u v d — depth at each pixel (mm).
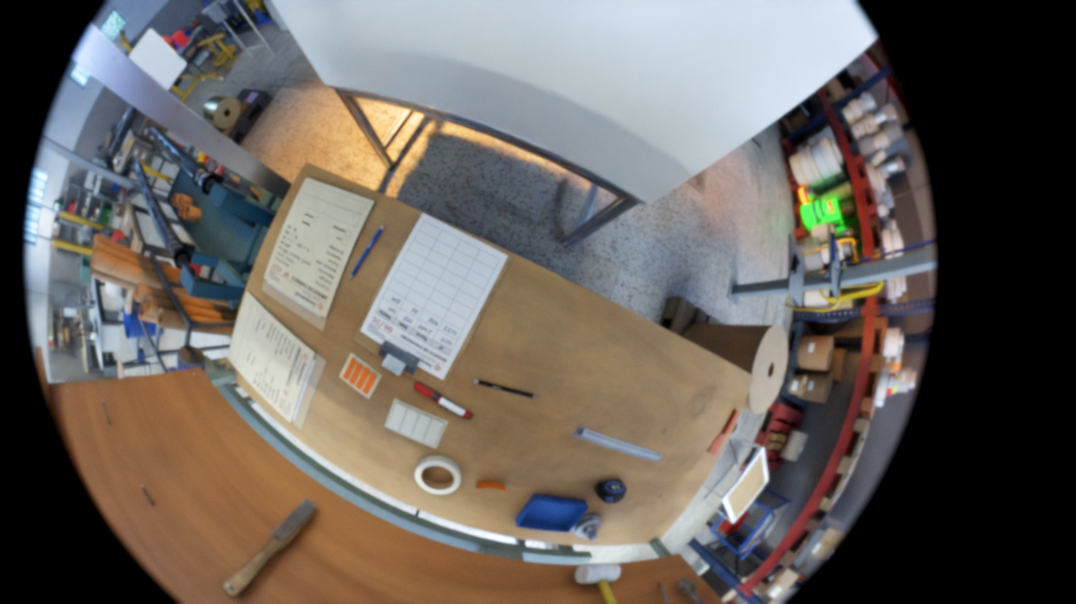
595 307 527
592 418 487
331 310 524
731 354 785
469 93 600
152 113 142
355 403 491
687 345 510
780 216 1543
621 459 465
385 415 488
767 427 1096
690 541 970
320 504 290
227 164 390
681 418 477
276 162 1575
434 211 1499
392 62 562
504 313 526
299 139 1603
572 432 482
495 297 531
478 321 520
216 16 853
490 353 513
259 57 1879
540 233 1480
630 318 523
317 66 646
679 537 1016
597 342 515
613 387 498
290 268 531
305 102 1671
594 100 448
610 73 363
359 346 512
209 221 918
